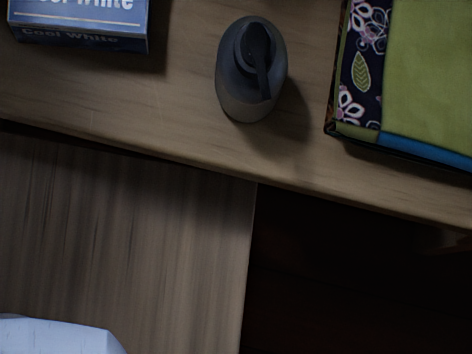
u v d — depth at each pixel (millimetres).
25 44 1022
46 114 1018
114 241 1139
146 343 1132
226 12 1030
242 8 1031
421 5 1000
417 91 994
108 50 1021
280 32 1030
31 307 1131
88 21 963
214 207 1145
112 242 1139
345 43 990
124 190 1143
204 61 1026
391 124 981
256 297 1752
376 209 1035
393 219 1767
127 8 964
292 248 1759
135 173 1145
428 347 1754
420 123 982
